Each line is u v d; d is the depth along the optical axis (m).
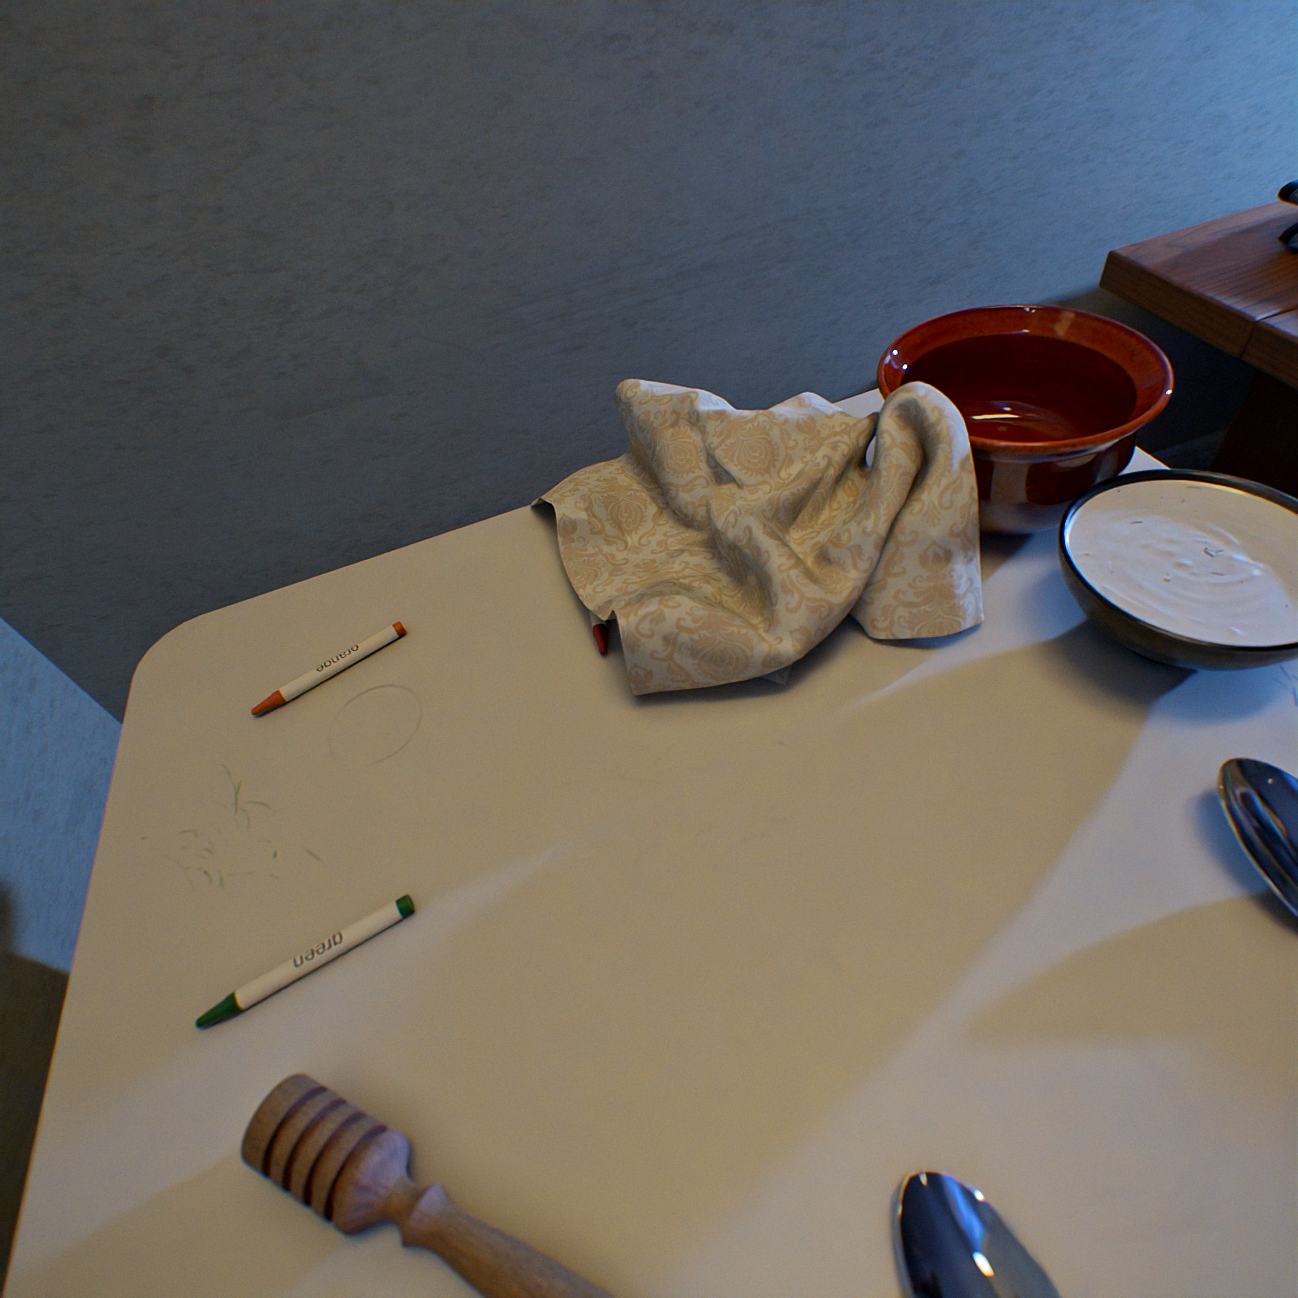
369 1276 0.239
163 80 0.465
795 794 0.328
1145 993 0.258
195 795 0.380
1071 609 0.373
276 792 0.373
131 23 0.444
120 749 0.409
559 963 0.295
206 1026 0.300
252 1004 0.300
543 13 0.496
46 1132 0.283
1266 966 0.258
